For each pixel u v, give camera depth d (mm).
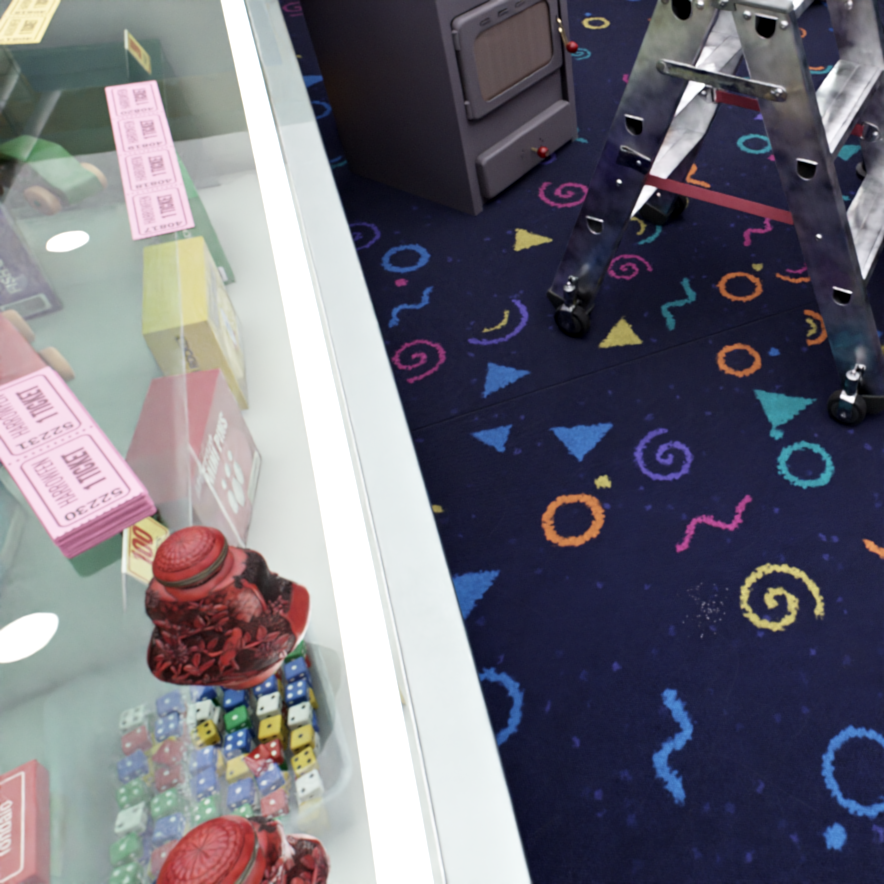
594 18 3037
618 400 1651
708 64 1619
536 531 1418
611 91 2625
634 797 1128
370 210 2071
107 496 359
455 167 2011
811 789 1148
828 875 1078
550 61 2162
